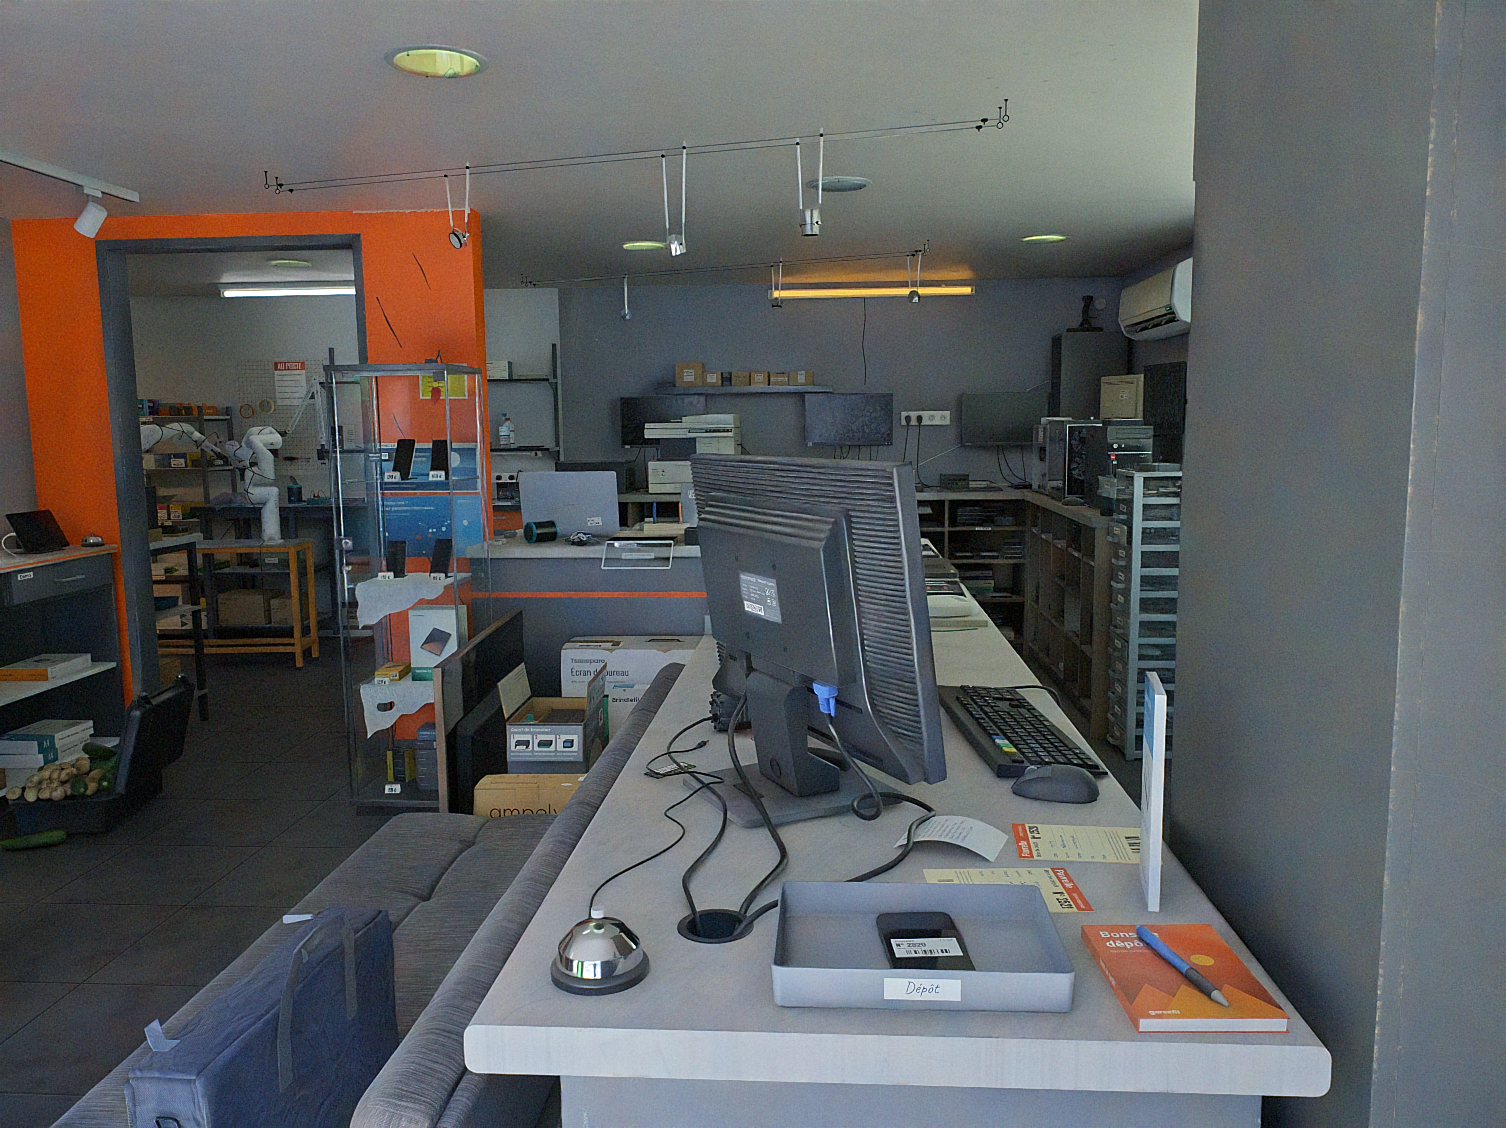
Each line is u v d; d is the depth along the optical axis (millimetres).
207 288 6755
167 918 3147
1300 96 955
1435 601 787
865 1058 859
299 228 4390
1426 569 784
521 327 6995
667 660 3999
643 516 6962
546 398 7041
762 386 6741
